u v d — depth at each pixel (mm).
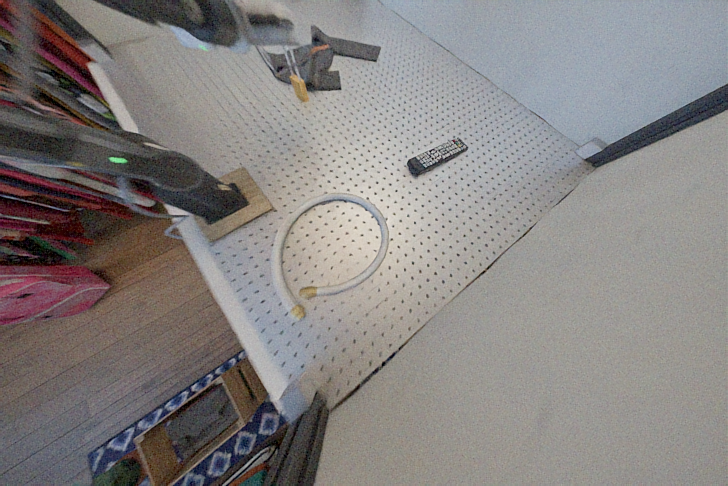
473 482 105
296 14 581
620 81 366
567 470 87
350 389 269
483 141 453
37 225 859
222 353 961
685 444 73
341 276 322
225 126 414
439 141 443
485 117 482
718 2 264
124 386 889
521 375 137
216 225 328
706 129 275
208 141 398
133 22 467
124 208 1060
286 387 257
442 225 369
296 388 237
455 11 501
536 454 98
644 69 338
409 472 132
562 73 419
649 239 172
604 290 156
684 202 185
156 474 659
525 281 238
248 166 384
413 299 317
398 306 312
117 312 988
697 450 71
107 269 1055
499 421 122
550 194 413
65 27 405
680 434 76
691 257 137
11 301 741
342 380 272
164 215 279
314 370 274
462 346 204
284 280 313
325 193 381
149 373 912
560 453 93
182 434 720
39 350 912
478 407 138
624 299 139
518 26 430
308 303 304
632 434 83
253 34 241
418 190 392
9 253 820
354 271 326
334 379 272
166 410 866
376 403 218
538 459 96
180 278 1065
